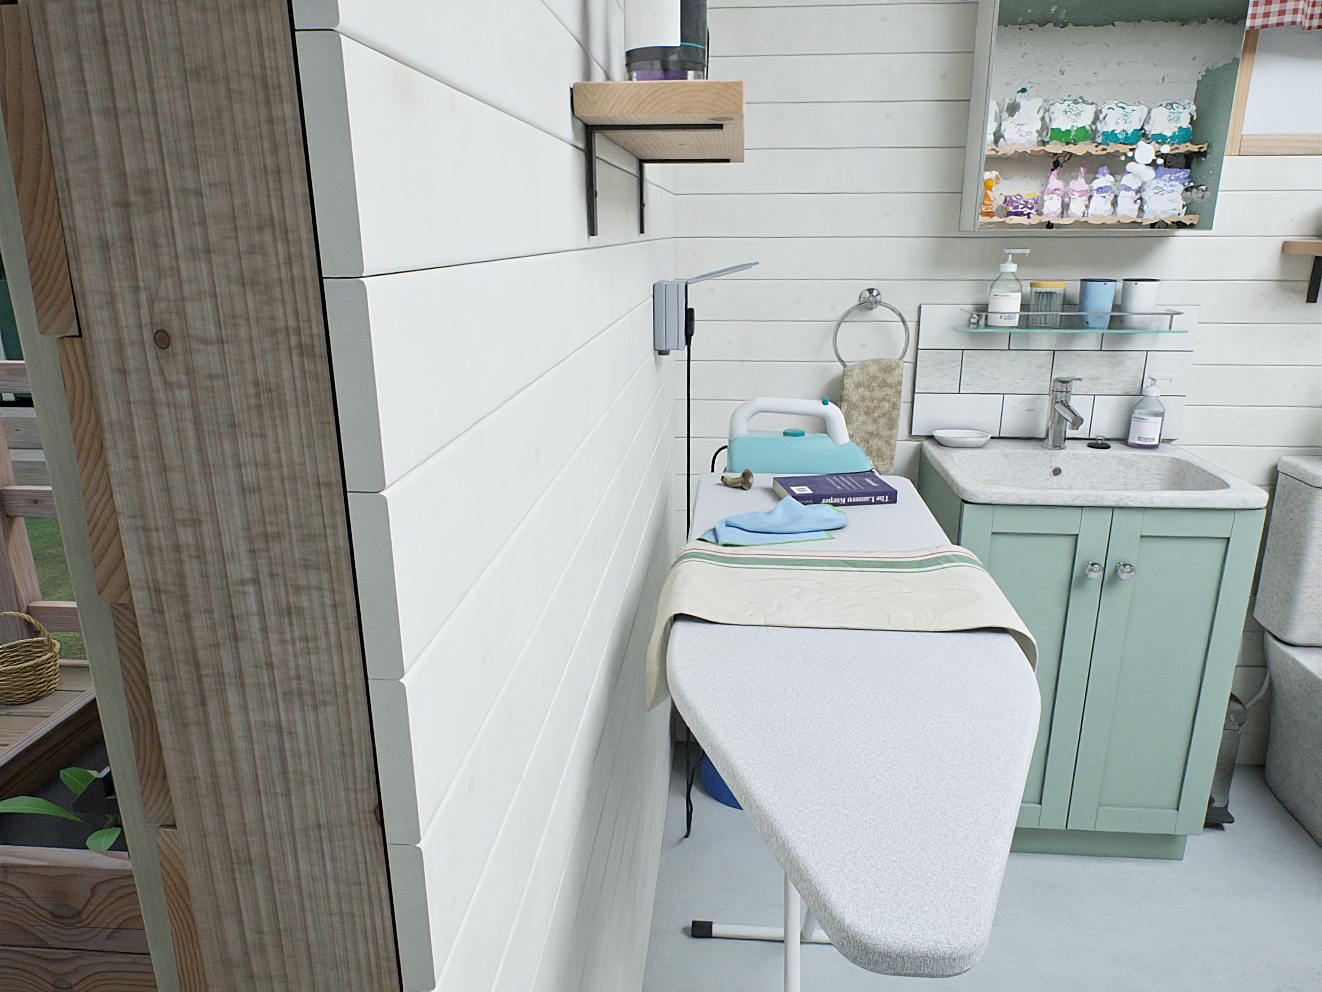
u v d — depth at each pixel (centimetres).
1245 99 184.5
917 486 210.1
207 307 37.3
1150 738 178.6
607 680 107.6
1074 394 200.7
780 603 104.4
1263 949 167.4
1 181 38.4
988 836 65.0
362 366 37.4
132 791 47.2
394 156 39.1
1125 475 193.5
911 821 66.7
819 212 194.7
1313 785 196.0
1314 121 187.1
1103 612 170.9
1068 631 172.6
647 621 154.6
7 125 35.7
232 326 37.5
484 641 54.6
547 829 74.4
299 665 42.0
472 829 52.9
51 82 35.2
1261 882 184.5
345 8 34.0
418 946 46.2
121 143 35.6
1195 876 186.3
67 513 42.7
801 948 167.9
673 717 226.0
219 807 44.7
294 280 36.7
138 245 36.8
